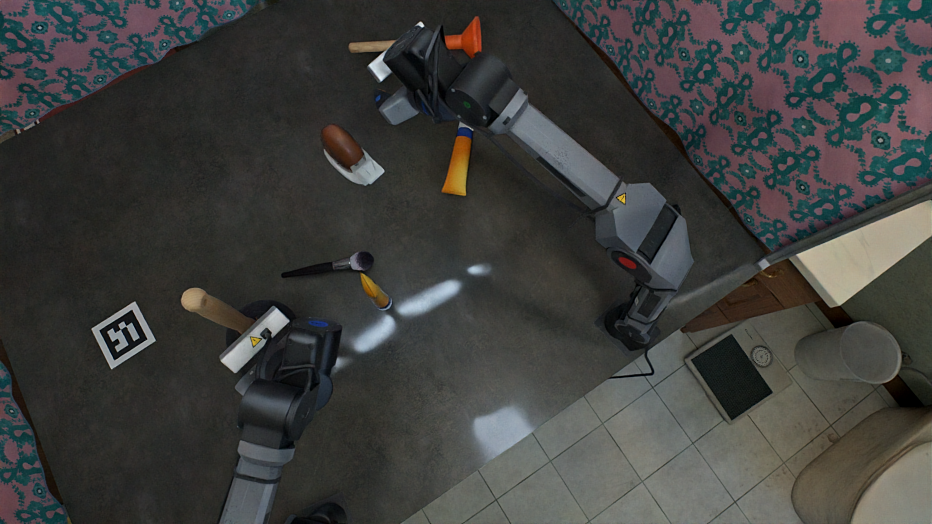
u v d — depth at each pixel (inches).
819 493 58.40
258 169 41.17
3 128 41.77
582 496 63.88
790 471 64.67
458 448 35.21
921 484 48.49
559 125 42.31
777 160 33.84
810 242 33.66
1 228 39.74
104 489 34.42
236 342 23.35
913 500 48.07
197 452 35.11
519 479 64.45
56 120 42.46
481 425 35.64
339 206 40.26
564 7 45.03
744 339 67.40
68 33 38.13
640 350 37.11
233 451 35.14
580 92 43.20
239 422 18.92
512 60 44.10
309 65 43.95
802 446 65.52
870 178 28.35
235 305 38.03
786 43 28.52
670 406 66.95
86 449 35.14
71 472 34.72
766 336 69.54
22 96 40.18
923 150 24.97
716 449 65.44
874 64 24.82
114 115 42.59
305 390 19.66
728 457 65.16
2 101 39.39
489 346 37.19
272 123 42.35
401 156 41.49
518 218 39.99
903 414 60.75
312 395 20.81
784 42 28.64
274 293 38.29
